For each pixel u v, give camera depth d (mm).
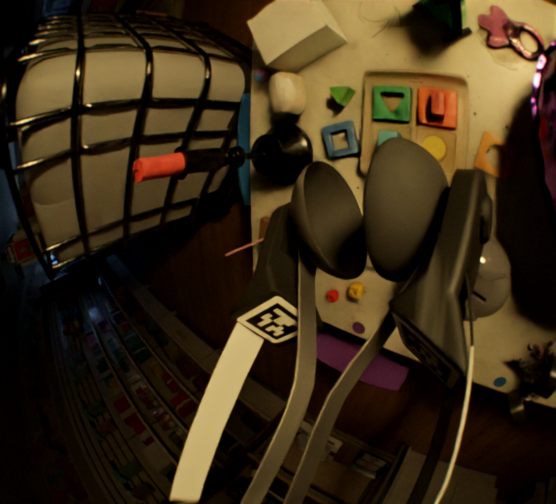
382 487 1040
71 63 275
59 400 1578
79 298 3566
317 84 368
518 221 249
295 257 85
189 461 60
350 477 1529
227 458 1674
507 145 217
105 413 1786
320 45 298
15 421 961
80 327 2704
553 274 222
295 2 241
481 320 333
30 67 200
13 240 885
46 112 290
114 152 600
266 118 463
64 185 522
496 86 192
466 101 229
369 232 50
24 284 3679
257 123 481
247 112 514
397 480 1079
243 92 773
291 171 447
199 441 64
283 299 65
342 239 90
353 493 1376
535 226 230
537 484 525
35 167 388
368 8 240
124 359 2343
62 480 846
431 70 245
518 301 278
